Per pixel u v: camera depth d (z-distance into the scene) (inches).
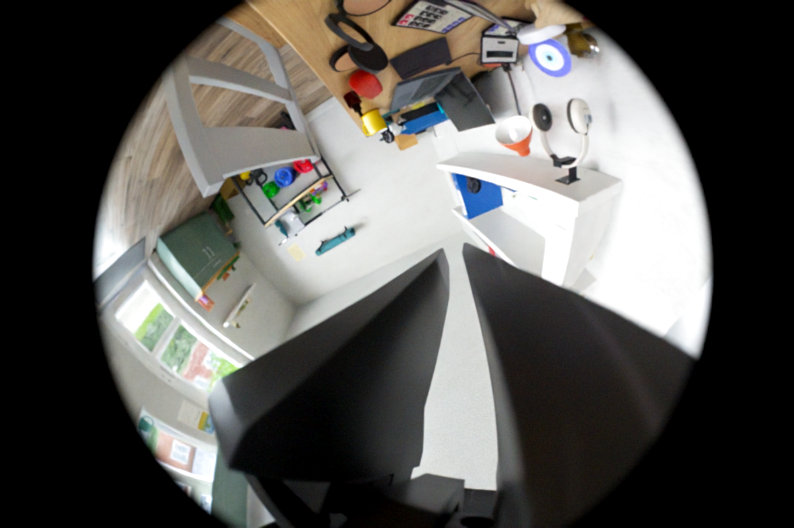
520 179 17.10
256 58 11.33
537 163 18.91
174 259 33.23
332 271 101.51
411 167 73.32
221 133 4.47
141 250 17.98
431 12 3.16
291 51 15.28
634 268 9.83
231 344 58.84
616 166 8.18
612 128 6.12
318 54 4.78
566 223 12.72
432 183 78.69
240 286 76.32
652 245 6.54
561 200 11.78
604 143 8.20
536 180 15.34
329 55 5.31
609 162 8.87
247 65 11.47
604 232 13.84
